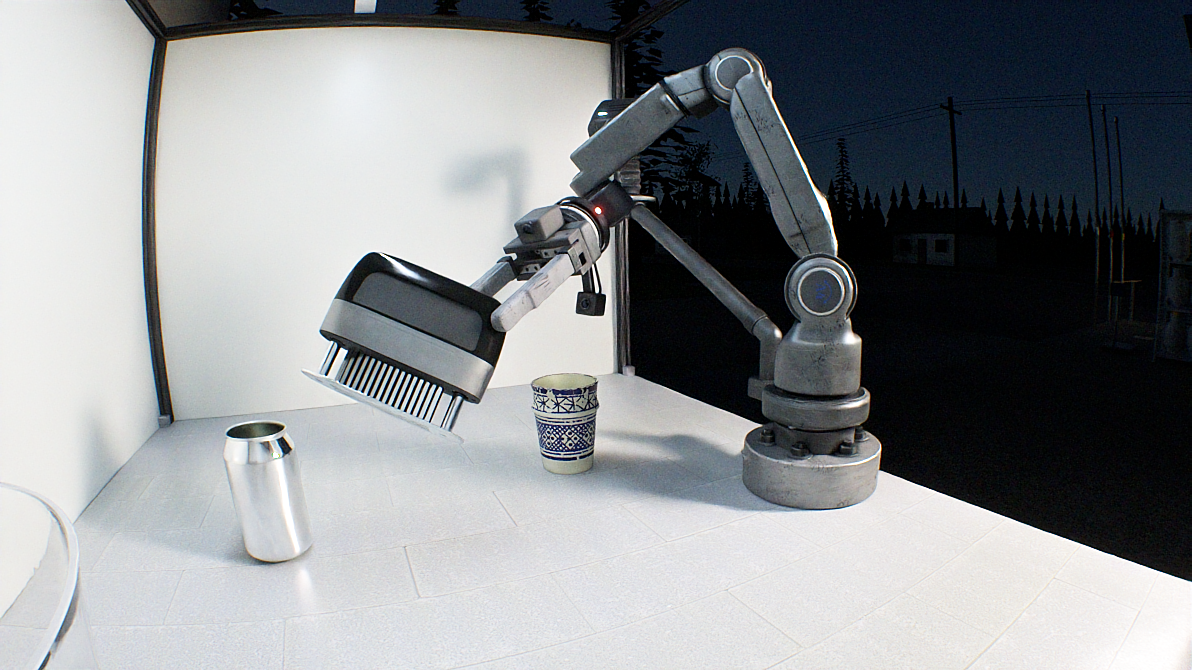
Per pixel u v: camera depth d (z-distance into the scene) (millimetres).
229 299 797
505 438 749
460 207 957
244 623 314
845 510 503
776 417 542
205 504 491
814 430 533
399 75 873
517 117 978
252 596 349
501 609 371
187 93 708
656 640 336
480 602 379
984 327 7248
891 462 2749
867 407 529
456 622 353
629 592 395
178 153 720
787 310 9599
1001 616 302
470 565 430
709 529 489
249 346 822
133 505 457
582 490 583
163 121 696
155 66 658
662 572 421
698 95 530
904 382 4394
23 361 332
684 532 486
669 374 5011
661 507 538
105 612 275
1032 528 408
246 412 829
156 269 727
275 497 394
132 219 649
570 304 1072
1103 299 11732
